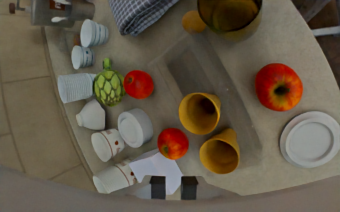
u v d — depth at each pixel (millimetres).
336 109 133
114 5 248
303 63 151
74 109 521
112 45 382
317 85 145
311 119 151
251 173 234
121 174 371
